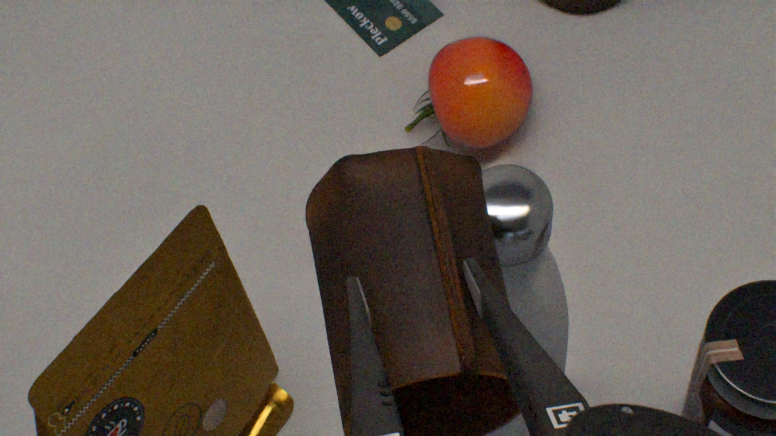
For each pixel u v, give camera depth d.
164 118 1.116
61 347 1.033
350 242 0.700
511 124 1.059
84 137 1.110
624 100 1.114
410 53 1.138
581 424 0.440
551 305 0.835
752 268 1.048
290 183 1.088
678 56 1.131
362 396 0.593
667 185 1.080
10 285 1.055
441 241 0.685
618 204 1.074
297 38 1.146
